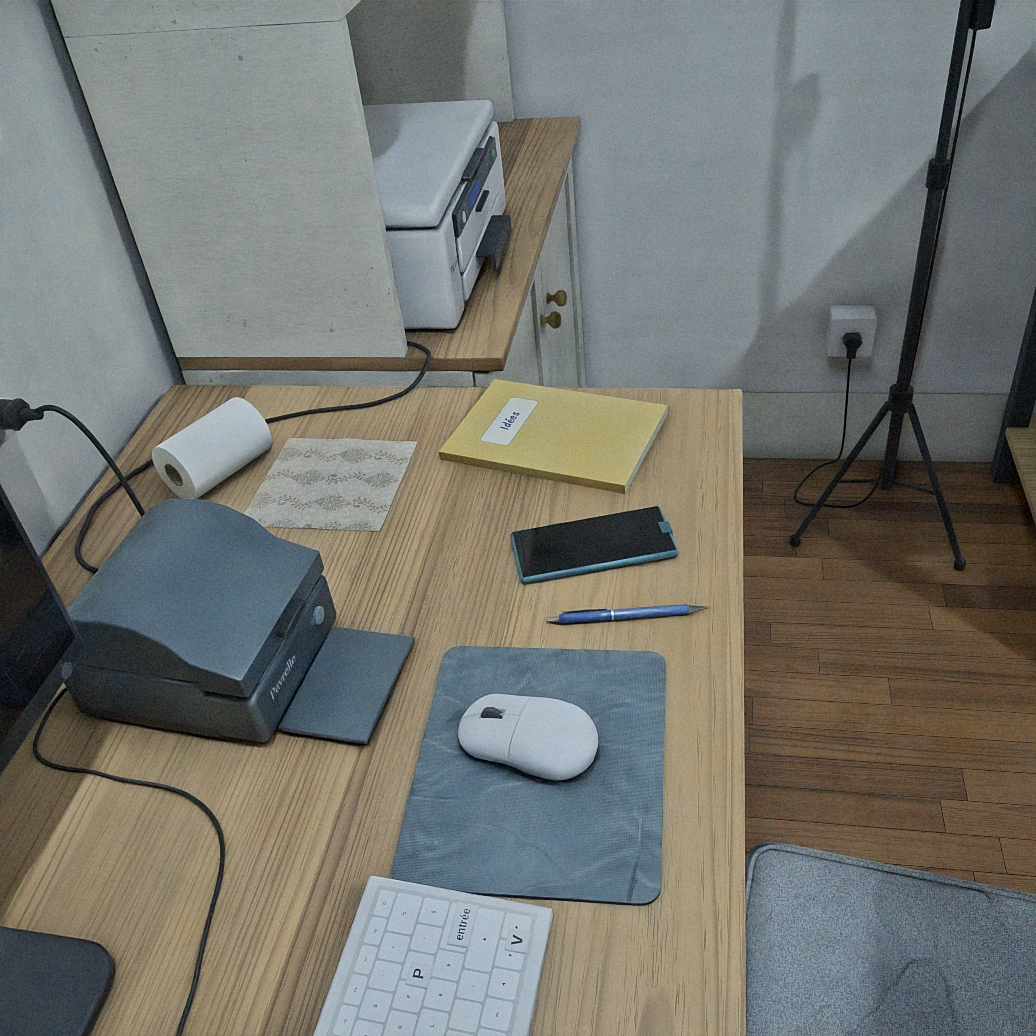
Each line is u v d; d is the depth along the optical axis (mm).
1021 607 1864
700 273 2033
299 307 1229
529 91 1860
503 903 700
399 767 808
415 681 876
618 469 1056
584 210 1988
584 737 773
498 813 763
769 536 2073
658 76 1808
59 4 1042
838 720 1711
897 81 1751
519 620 919
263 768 820
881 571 1967
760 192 1911
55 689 728
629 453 1075
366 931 687
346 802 788
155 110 1099
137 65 1070
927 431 2162
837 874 1010
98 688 841
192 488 1074
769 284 2025
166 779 821
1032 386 1978
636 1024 641
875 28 1705
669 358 2168
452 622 925
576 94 1850
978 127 1778
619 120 1867
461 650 893
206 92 1077
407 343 1270
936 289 1978
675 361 2170
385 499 1071
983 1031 886
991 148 1797
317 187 1126
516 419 1143
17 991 682
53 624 721
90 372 1161
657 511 1001
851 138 1823
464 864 733
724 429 1110
